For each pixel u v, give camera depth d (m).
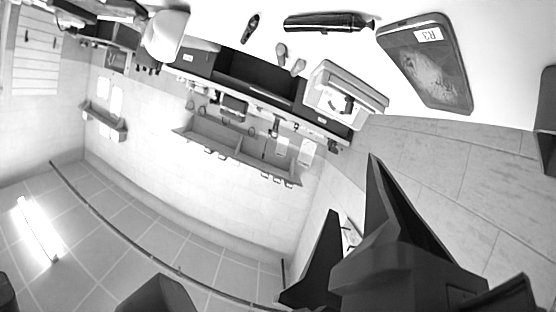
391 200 0.075
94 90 1.934
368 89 0.255
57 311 0.451
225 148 2.042
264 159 2.195
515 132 0.216
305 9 0.154
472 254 0.321
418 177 0.711
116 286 1.054
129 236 1.626
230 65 1.964
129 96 1.999
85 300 0.725
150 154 2.141
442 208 0.520
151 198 2.242
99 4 0.217
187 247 2.045
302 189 2.269
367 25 0.118
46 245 0.655
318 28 0.152
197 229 2.327
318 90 0.319
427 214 0.599
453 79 0.097
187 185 2.222
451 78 0.098
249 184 2.239
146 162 2.156
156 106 2.041
